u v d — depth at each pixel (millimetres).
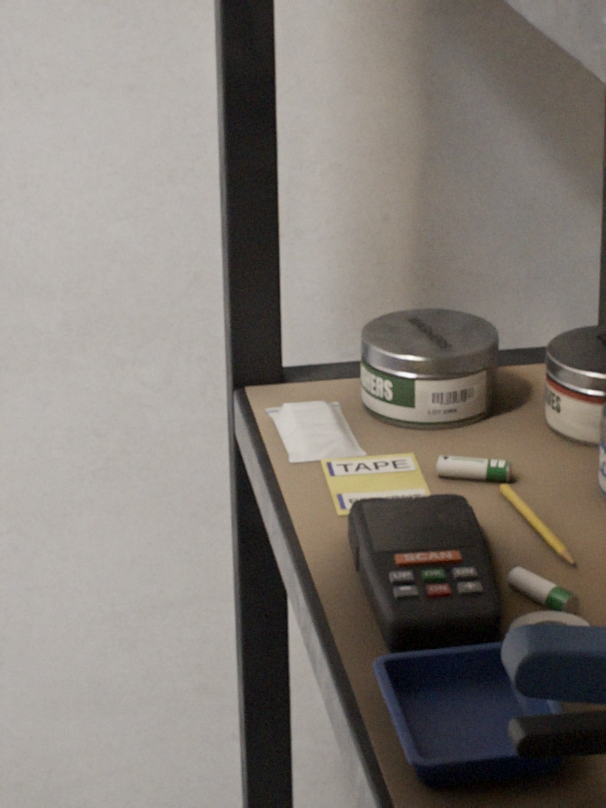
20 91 1621
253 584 1638
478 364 1481
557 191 1733
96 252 1685
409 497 1327
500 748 1095
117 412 1745
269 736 1698
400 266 1736
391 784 1072
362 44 1654
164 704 1866
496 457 1445
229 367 1572
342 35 1648
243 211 1514
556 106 1703
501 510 1368
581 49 584
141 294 1707
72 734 1863
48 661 1828
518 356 1620
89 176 1659
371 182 1702
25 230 1667
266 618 1653
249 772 1709
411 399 1481
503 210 1732
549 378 1476
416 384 1475
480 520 1355
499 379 1574
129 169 1662
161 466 1772
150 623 1830
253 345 1557
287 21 1636
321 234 1713
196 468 1778
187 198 1681
